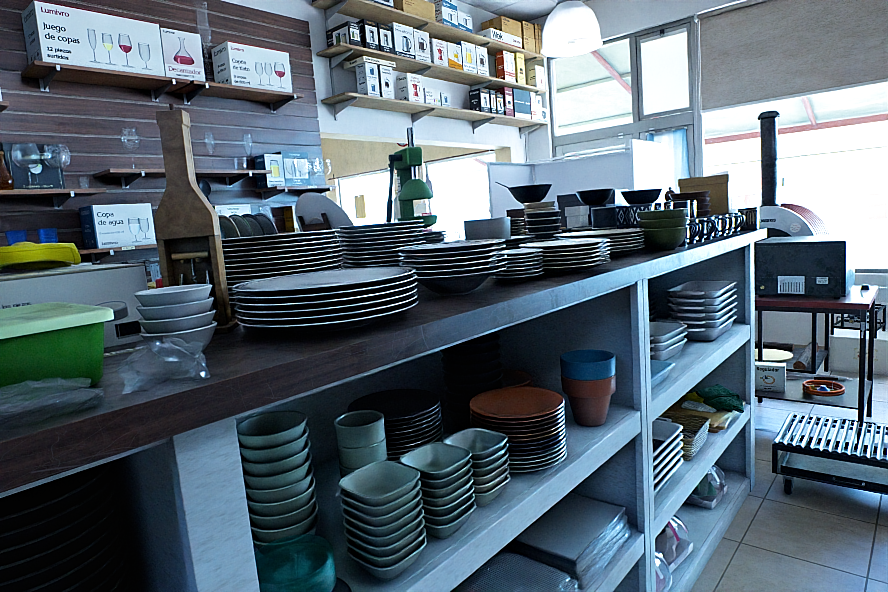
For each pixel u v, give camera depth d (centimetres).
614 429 138.4
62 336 54.8
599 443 131.3
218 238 85.7
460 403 141.0
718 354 203.2
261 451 87.4
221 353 69.8
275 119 364.0
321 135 407.7
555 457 118.8
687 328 215.0
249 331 84.3
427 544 95.5
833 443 235.5
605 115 715.3
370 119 427.3
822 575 189.3
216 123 334.2
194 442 58.5
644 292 148.2
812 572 191.3
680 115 492.2
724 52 458.1
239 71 319.7
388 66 404.4
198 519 59.0
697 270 253.1
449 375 142.1
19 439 43.7
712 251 179.7
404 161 145.8
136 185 301.5
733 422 224.8
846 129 681.8
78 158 280.2
